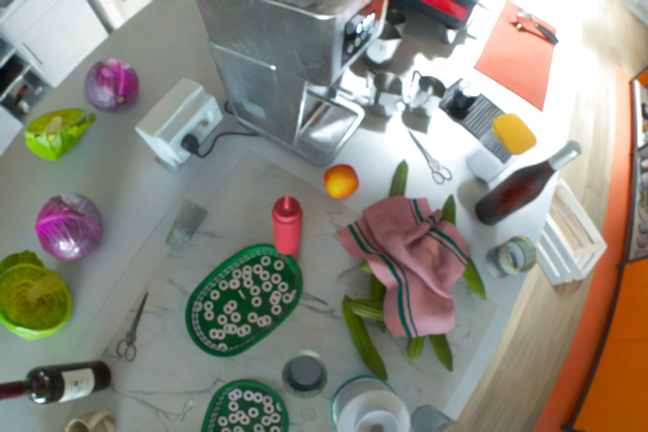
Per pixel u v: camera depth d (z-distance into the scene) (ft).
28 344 1.965
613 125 6.018
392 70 2.577
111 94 2.142
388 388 1.745
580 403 4.107
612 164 5.676
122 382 1.910
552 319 4.786
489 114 2.431
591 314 4.770
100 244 2.181
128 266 2.133
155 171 2.333
